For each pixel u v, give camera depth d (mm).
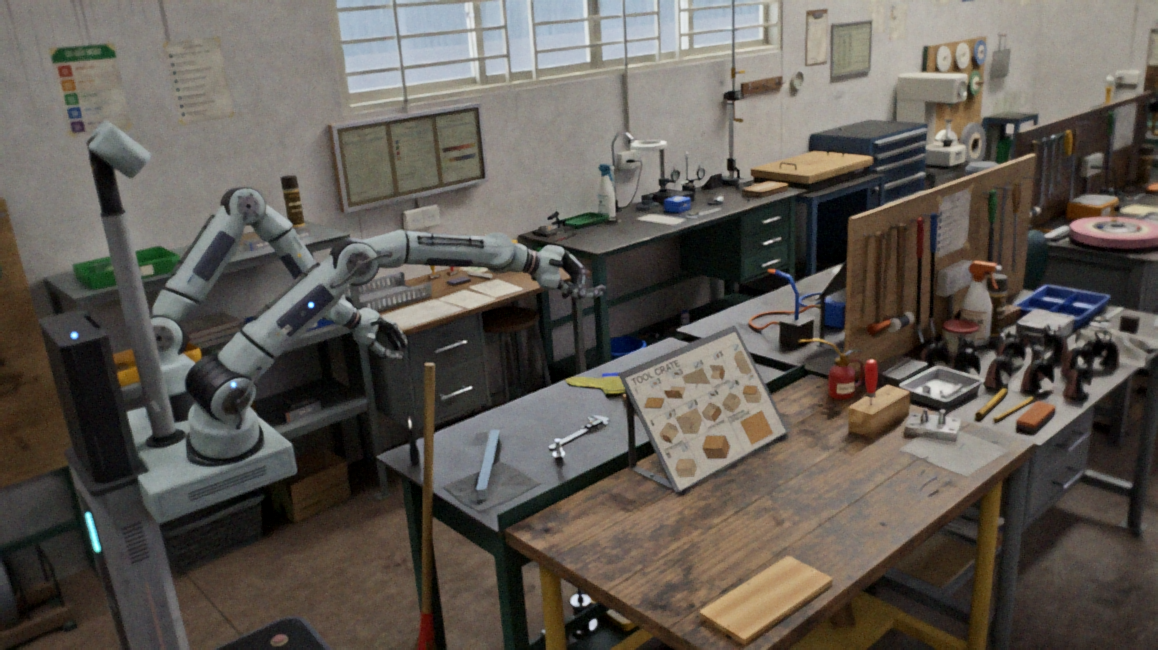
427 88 4295
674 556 2055
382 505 3973
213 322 3622
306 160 3894
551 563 2086
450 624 3196
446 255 2244
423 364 3814
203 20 3506
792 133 6049
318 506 3944
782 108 5925
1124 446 4055
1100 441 4110
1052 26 7971
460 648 3075
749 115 5725
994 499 2484
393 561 3574
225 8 3550
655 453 2508
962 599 3151
